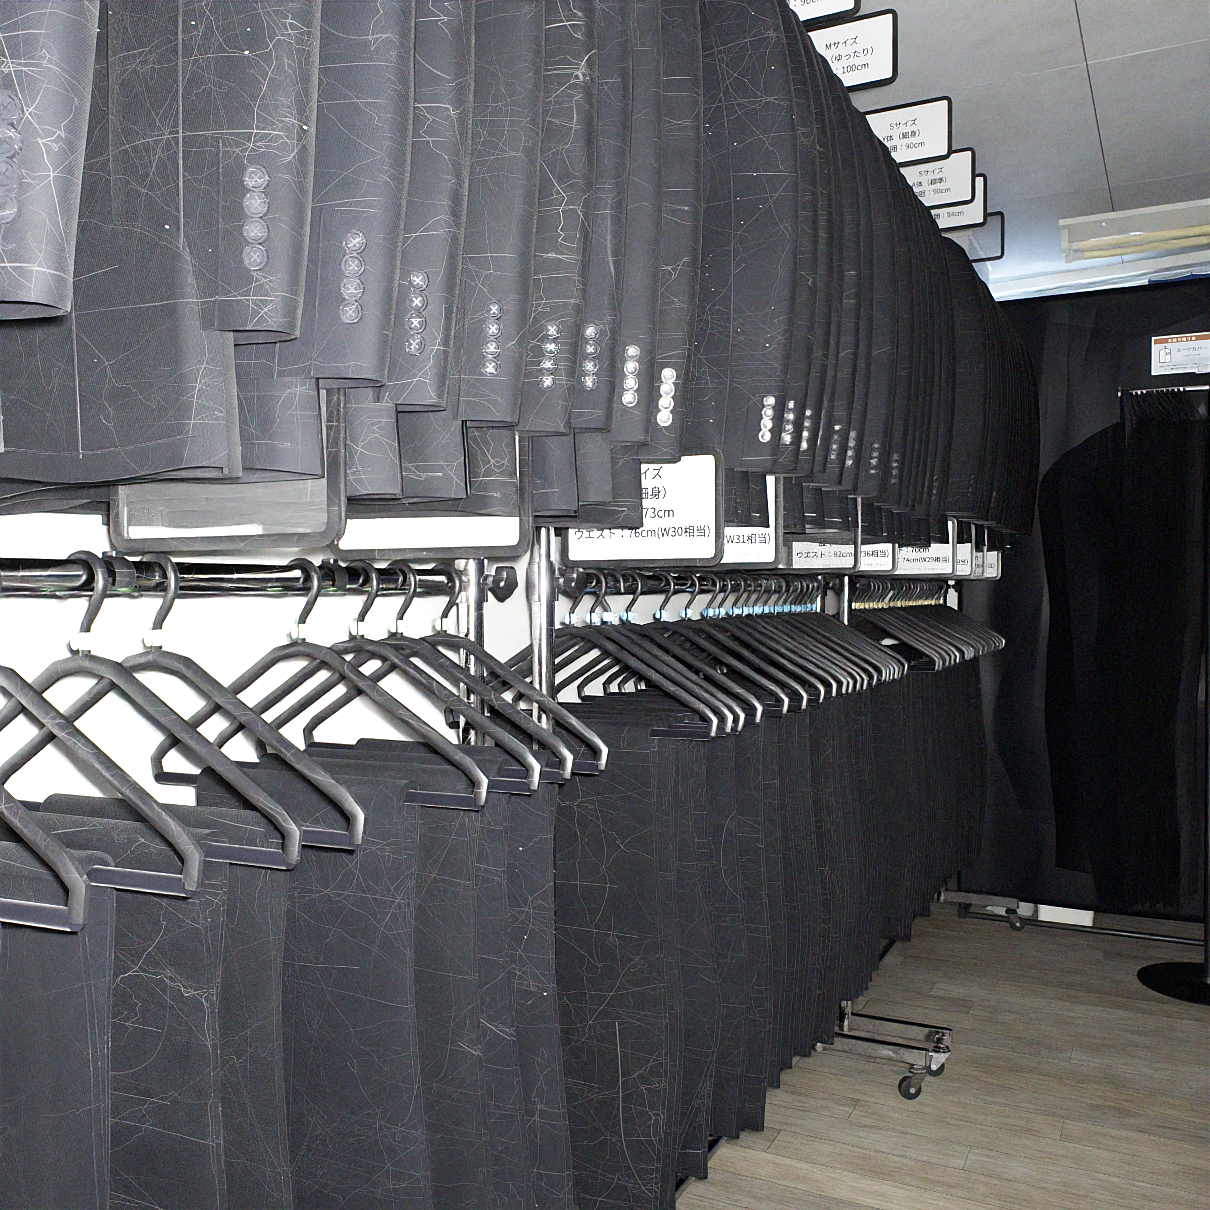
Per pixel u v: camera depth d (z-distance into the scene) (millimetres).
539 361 934
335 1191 1047
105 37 686
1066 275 4567
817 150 1455
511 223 849
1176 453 3029
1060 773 3506
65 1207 734
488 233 851
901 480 1990
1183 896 3050
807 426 1524
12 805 636
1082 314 3646
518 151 847
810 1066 2659
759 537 1613
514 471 958
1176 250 4279
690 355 1130
